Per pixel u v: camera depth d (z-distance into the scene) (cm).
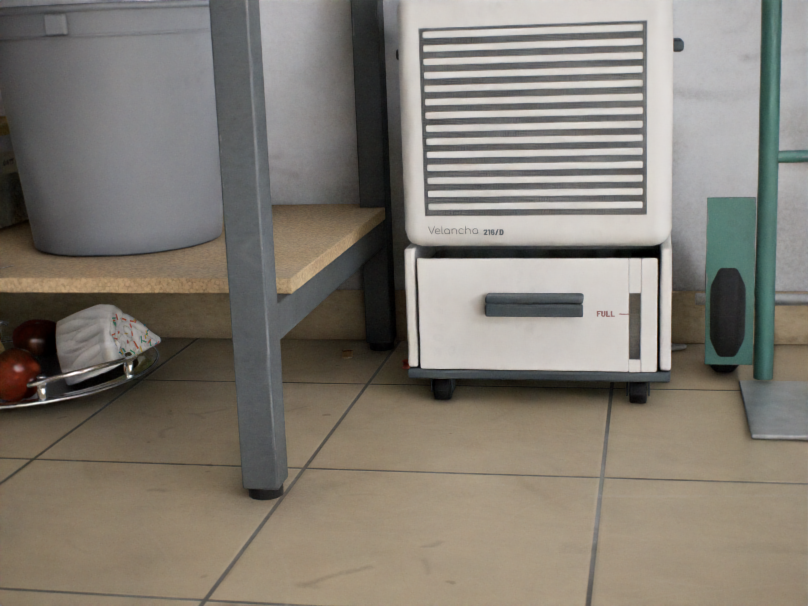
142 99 148.9
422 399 165.5
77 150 149.8
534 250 171.9
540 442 147.2
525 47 149.5
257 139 124.4
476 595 109.2
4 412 166.9
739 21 176.3
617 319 155.1
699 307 185.6
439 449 146.2
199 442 152.0
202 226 159.1
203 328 201.4
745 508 125.6
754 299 169.5
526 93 151.1
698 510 125.6
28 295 206.0
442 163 154.9
